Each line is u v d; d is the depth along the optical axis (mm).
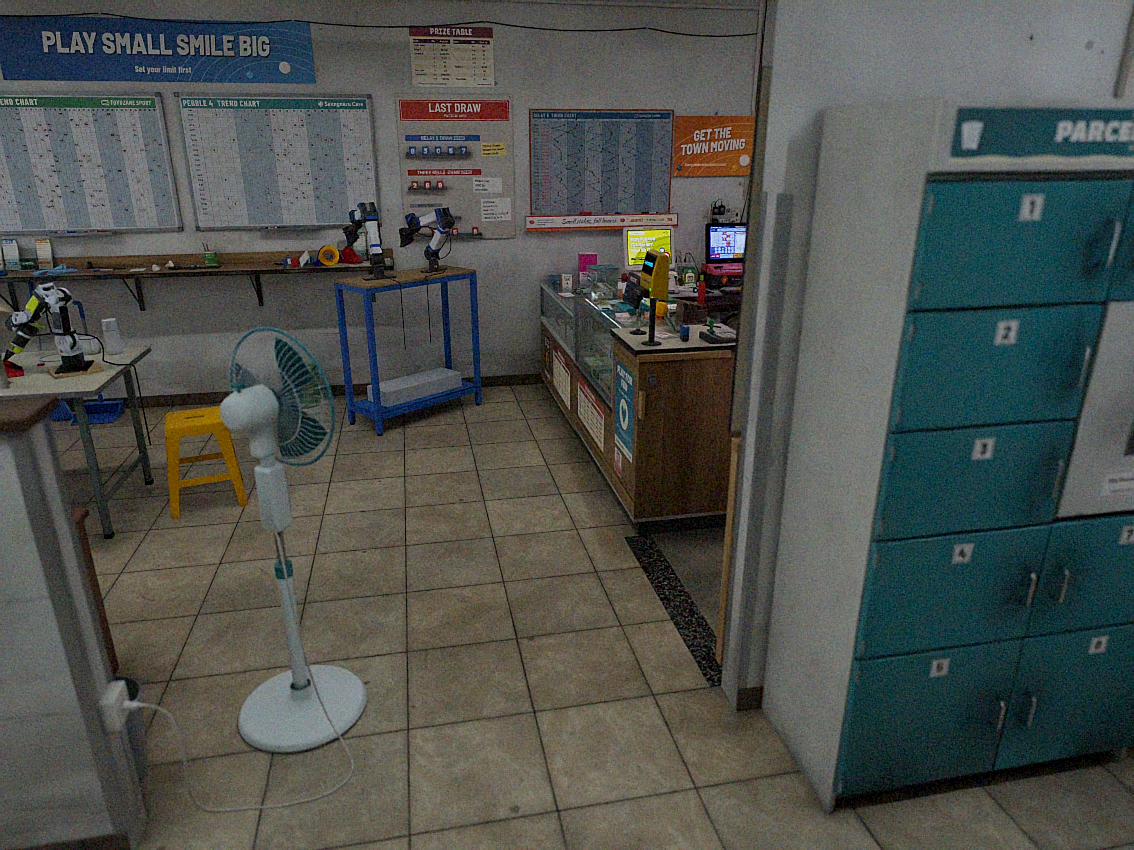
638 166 5487
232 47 4760
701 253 5805
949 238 1548
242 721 2386
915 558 1811
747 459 2248
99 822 1918
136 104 4749
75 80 4655
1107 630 2023
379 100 5023
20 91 4607
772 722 2393
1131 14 1947
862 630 1859
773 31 5365
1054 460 1794
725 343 3358
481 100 5136
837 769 2024
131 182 4887
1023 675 2018
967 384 1675
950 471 1745
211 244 5116
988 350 1656
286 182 5064
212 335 5311
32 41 4550
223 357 5375
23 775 1833
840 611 1947
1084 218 1593
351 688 2523
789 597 2220
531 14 5029
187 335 5279
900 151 1586
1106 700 2116
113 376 3479
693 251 5788
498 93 5150
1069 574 1927
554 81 5194
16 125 4664
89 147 4777
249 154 4965
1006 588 1901
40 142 4717
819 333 1953
